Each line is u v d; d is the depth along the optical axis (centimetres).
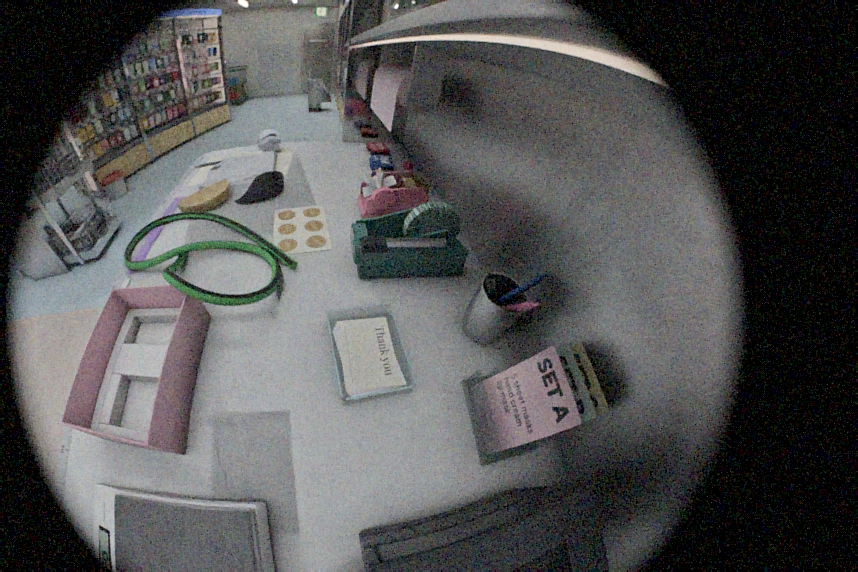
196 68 235.8
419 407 30.6
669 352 14.5
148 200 196.9
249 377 30.0
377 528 21.3
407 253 38.0
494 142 36.5
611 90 10.0
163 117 237.8
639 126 13.3
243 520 16.7
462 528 15.6
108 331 24.7
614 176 18.1
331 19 387.9
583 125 19.6
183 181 56.8
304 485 23.8
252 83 489.2
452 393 32.1
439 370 33.8
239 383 29.3
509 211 36.9
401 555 12.6
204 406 26.8
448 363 34.6
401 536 17.1
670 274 14.2
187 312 27.2
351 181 60.3
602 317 22.6
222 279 38.2
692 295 12.2
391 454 27.0
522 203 33.6
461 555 11.8
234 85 410.4
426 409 30.5
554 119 23.4
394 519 22.7
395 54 52.0
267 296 33.5
